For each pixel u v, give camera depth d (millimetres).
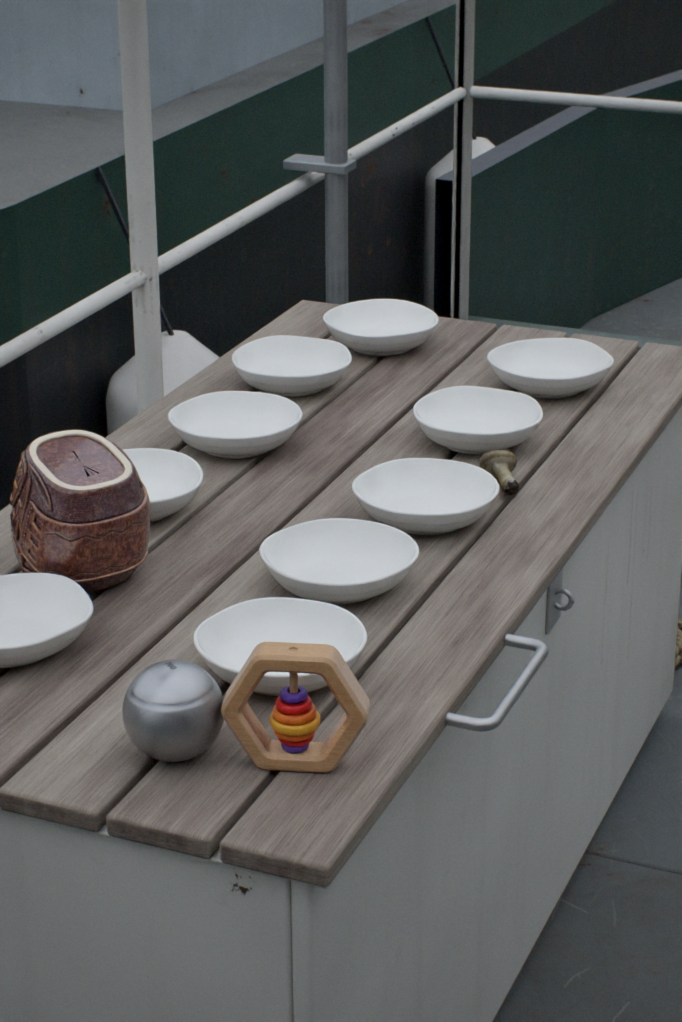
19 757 1410
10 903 1420
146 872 1356
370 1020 1469
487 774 1667
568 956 1957
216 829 1322
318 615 1557
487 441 1899
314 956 1331
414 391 2101
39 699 1487
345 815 1336
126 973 1401
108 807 1357
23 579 1610
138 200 2080
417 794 1491
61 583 1601
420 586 1662
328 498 1837
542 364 2144
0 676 1536
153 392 2169
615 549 1986
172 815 1337
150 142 2063
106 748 1420
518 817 1787
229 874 1327
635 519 2051
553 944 1975
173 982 1386
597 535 1905
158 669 1379
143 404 2176
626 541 2028
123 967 1400
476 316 3287
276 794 1361
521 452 1939
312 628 1555
